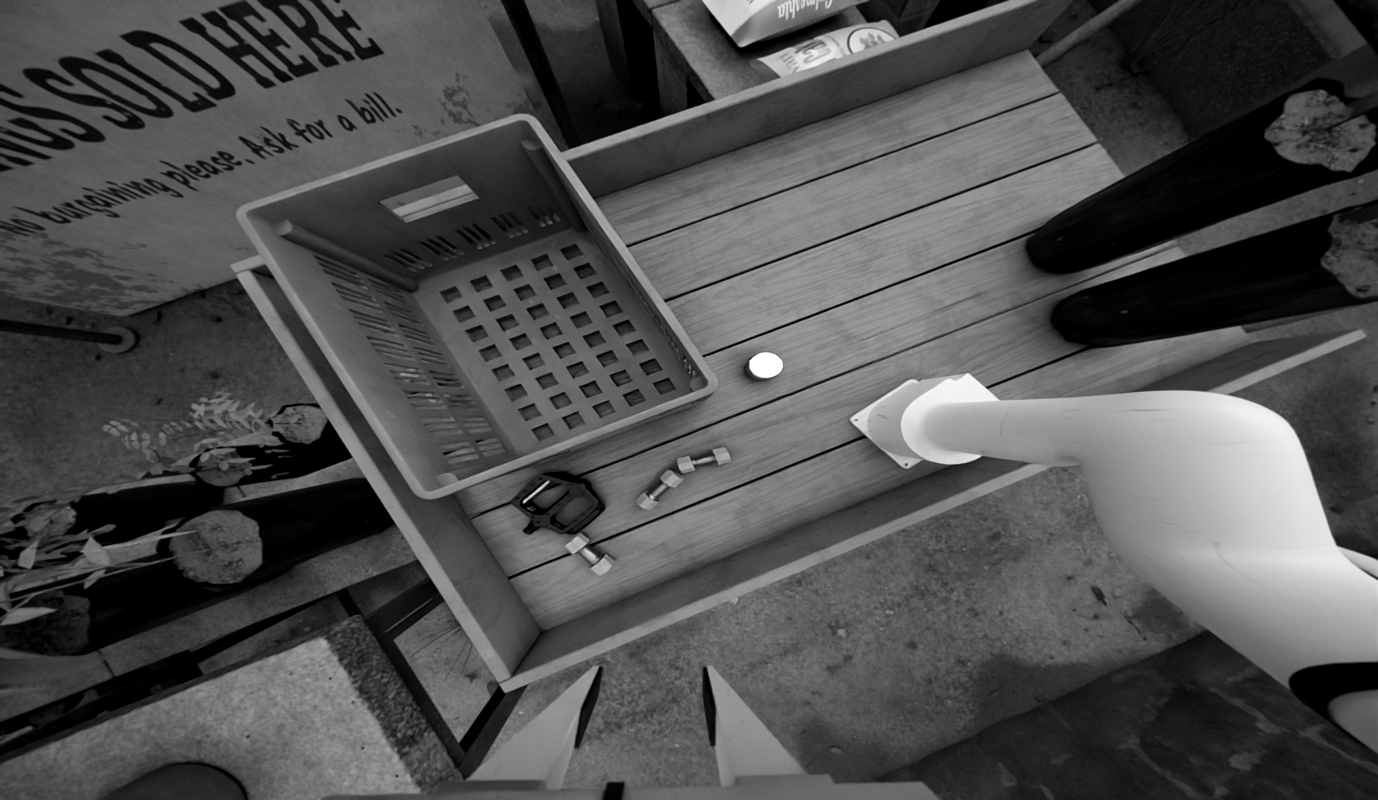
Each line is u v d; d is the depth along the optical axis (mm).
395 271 394
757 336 462
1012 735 1107
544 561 423
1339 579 149
